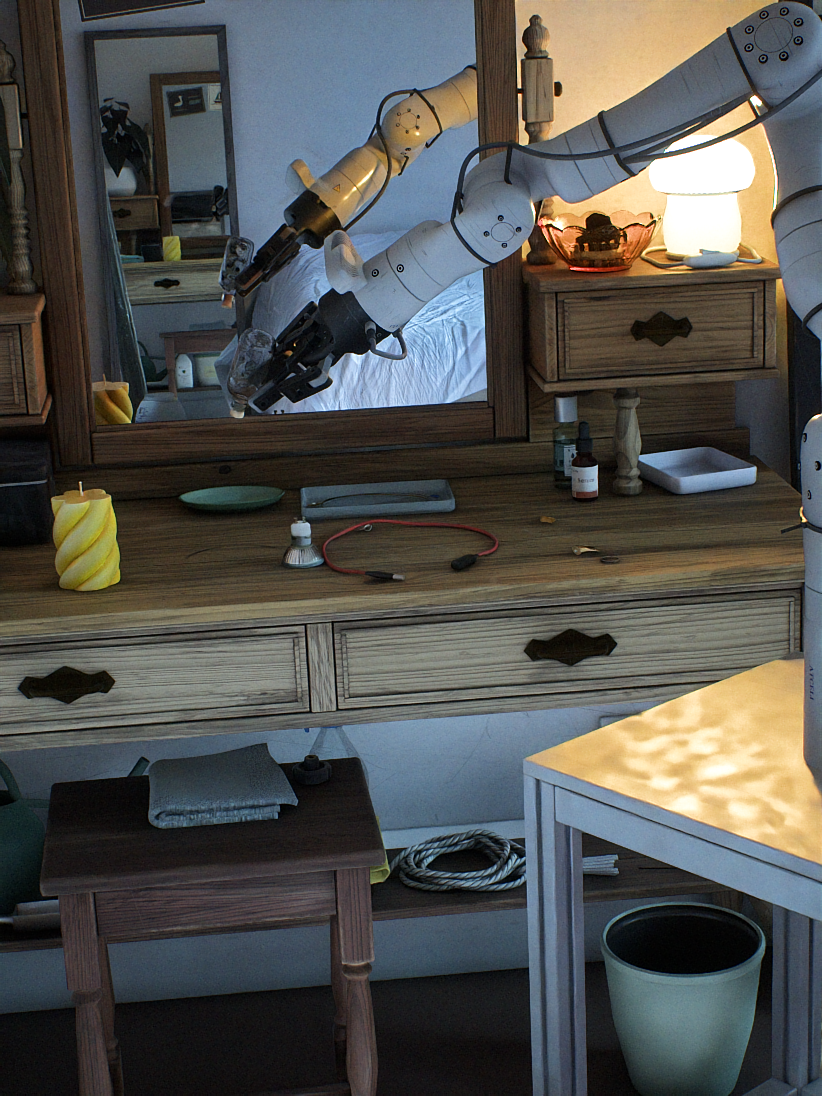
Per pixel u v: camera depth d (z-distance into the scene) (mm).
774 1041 2324
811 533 1854
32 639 2213
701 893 2920
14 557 2414
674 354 2492
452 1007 2822
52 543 2467
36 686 2222
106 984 2502
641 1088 2571
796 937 2264
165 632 2227
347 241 2116
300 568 2320
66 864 2242
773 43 1942
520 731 2851
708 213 2517
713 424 2706
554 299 2457
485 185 2037
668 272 2463
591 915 2911
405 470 2679
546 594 2234
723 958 2634
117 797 2419
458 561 2277
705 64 1970
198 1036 2775
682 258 2542
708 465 2688
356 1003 2313
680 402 2693
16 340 2405
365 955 2293
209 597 2227
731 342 2495
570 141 2017
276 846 2265
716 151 2490
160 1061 2715
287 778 2453
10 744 2243
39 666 2223
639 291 2466
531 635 2273
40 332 2506
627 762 1939
